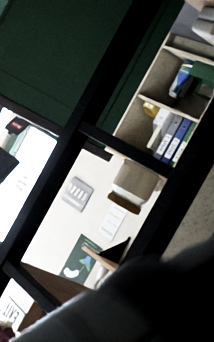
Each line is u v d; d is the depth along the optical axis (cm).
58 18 275.9
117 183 164.2
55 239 626.4
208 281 14.4
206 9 162.2
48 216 644.1
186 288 14.2
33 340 13.6
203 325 14.1
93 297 14.3
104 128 297.8
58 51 279.9
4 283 167.2
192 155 135.0
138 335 13.5
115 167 603.0
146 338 13.5
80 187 624.3
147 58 296.6
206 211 138.6
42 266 626.4
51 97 283.9
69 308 14.2
